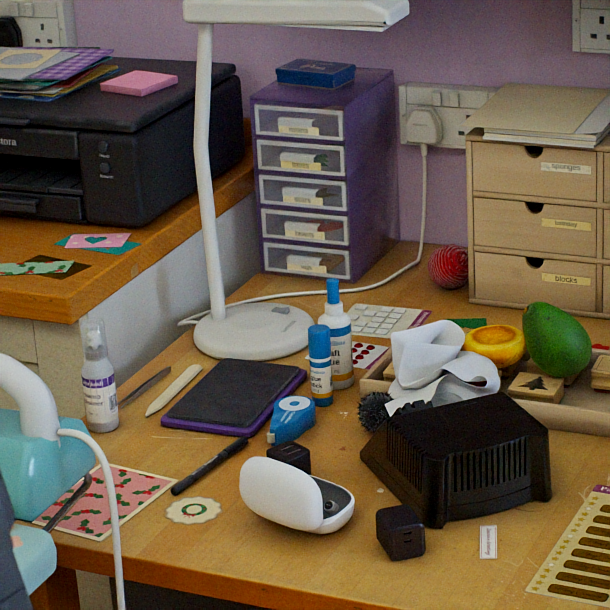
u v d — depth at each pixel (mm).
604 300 2274
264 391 2099
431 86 2468
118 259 2215
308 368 2192
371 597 1689
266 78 2596
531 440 1814
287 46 2562
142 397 2140
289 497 1764
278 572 1742
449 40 2453
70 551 1817
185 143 2376
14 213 2377
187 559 1775
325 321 2101
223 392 2102
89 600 2321
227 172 2517
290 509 1767
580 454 1938
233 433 2023
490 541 1773
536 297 2313
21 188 2346
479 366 1983
